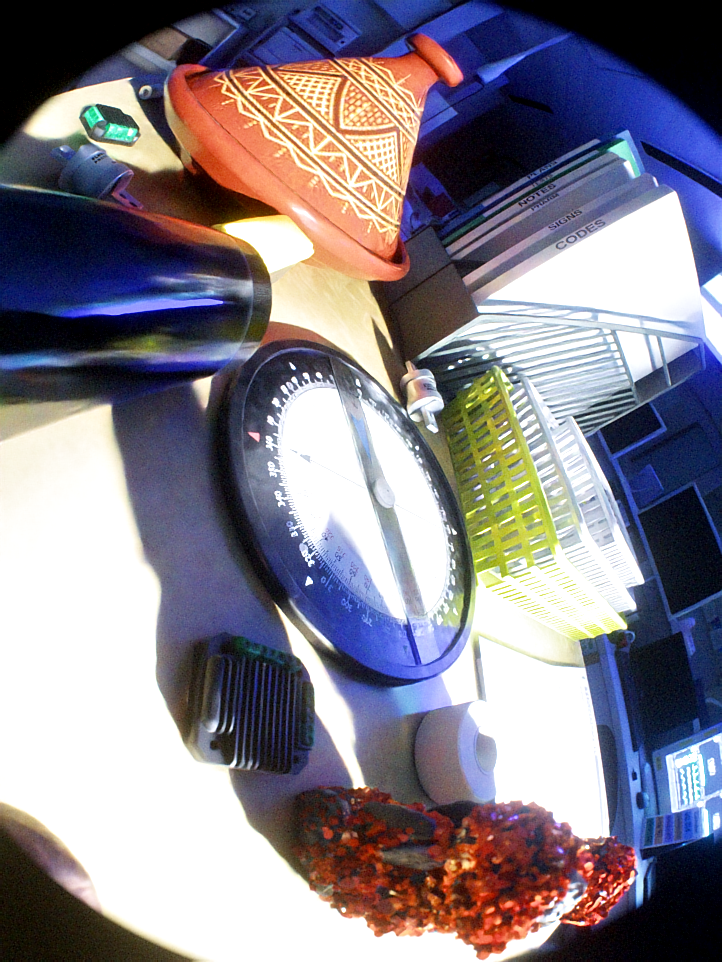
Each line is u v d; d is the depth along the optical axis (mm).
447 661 223
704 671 2589
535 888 68
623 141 310
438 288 404
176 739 106
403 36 2166
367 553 215
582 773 328
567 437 386
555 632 427
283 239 190
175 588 132
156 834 84
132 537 127
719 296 1959
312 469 210
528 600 341
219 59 2303
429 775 170
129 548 124
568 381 466
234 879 90
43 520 103
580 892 67
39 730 76
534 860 76
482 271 384
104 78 1687
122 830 77
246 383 193
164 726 106
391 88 232
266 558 159
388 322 422
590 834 290
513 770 233
